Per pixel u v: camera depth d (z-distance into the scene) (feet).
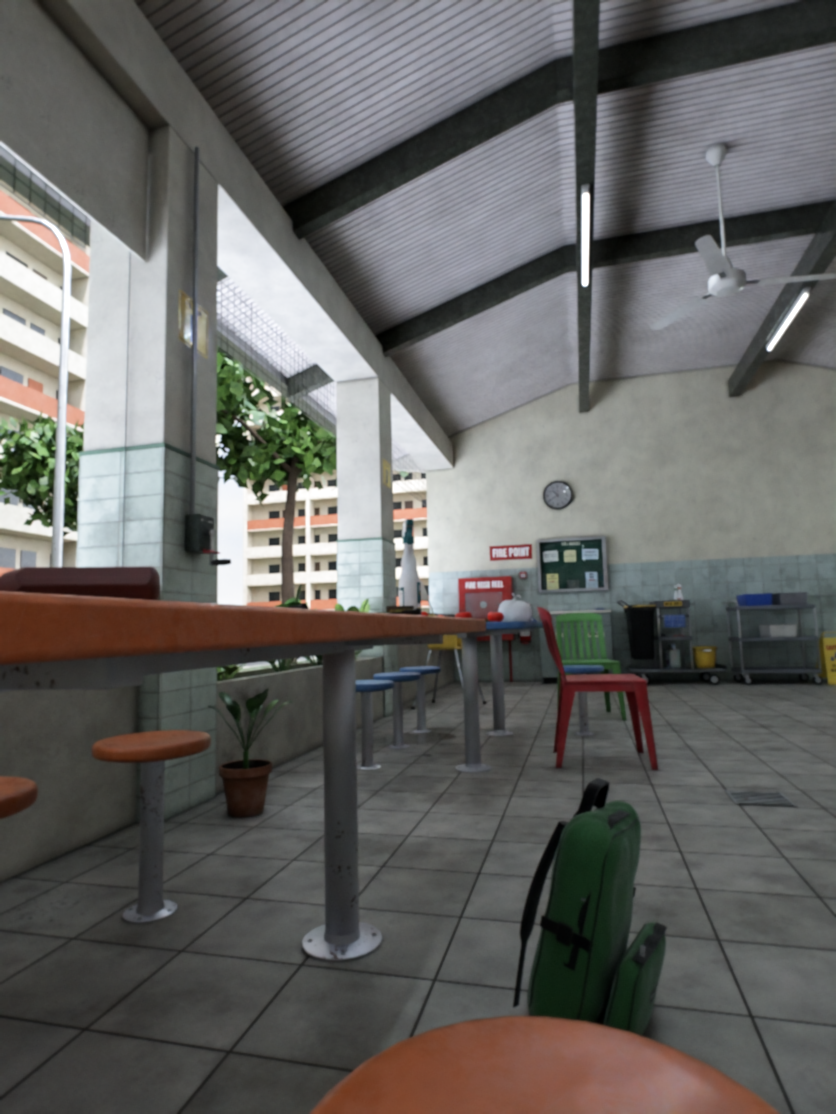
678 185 15.865
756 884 5.871
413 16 10.548
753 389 26.770
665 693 21.862
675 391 27.550
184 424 9.252
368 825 7.933
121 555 8.724
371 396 18.739
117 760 5.283
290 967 4.622
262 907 5.643
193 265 9.525
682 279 20.222
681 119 13.784
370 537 18.315
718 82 12.861
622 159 14.928
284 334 17.816
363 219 14.595
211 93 10.636
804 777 9.792
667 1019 3.907
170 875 6.447
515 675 28.064
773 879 5.974
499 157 14.195
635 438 27.776
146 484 8.736
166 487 8.725
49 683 1.532
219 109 10.948
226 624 1.605
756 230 16.961
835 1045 3.631
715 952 4.684
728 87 12.987
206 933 5.179
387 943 4.940
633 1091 1.277
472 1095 1.279
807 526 25.751
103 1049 3.756
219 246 12.244
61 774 7.148
